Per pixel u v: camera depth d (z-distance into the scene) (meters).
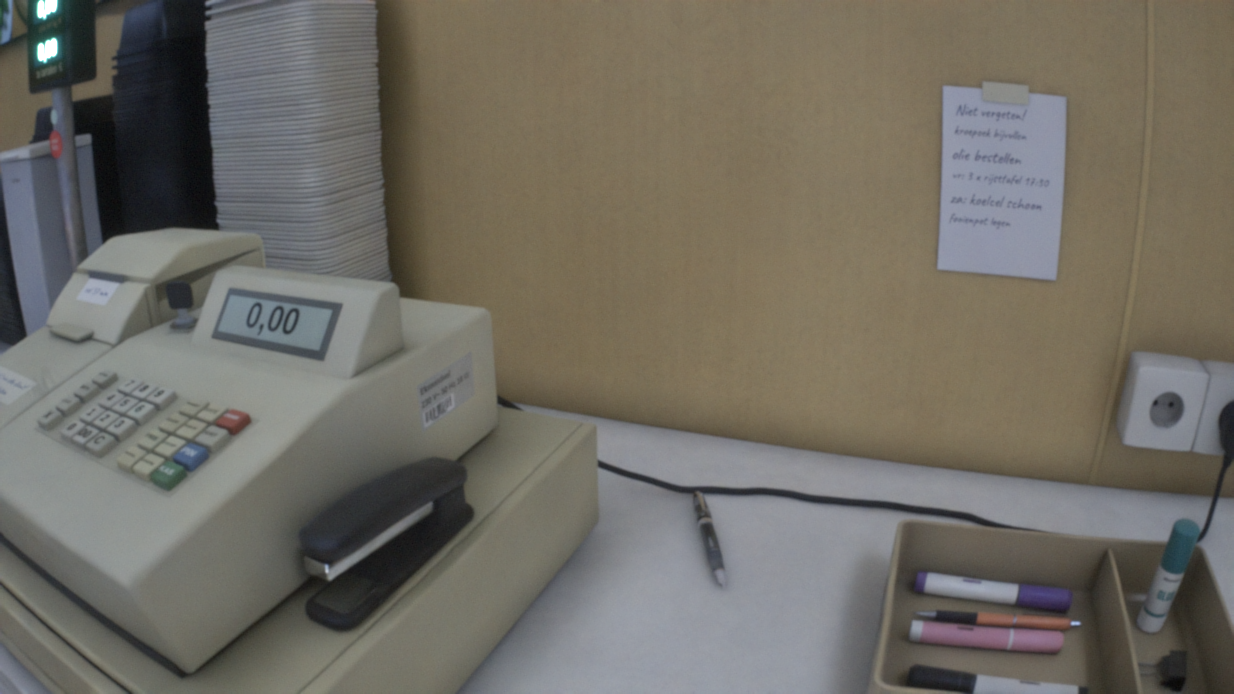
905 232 0.732
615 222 0.846
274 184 0.805
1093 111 0.622
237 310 0.529
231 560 0.378
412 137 0.911
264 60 0.771
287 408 0.447
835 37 0.701
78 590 0.379
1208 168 0.586
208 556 0.362
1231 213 0.586
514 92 0.844
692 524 0.709
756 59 0.737
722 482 0.778
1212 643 0.423
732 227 0.799
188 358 0.512
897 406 0.786
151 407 0.443
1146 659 0.460
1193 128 0.582
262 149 0.797
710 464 0.813
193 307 0.620
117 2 1.061
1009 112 0.655
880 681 0.424
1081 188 0.649
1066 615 0.530
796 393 0.826
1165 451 0.678
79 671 0.355
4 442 0.421
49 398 0.472
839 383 0.804
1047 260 0.680
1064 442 0.724
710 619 0.580
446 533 0.499
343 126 0.812
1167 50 0.571
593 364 0.909
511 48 0.829
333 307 0.501
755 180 0.775
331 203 0.814
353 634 0.409
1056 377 0.710
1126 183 0.628
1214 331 0.624
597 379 0.913
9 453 0.410
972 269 0.714
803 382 0.819
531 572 0.582
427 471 0.492
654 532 0.698
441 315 0.593
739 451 0.838
